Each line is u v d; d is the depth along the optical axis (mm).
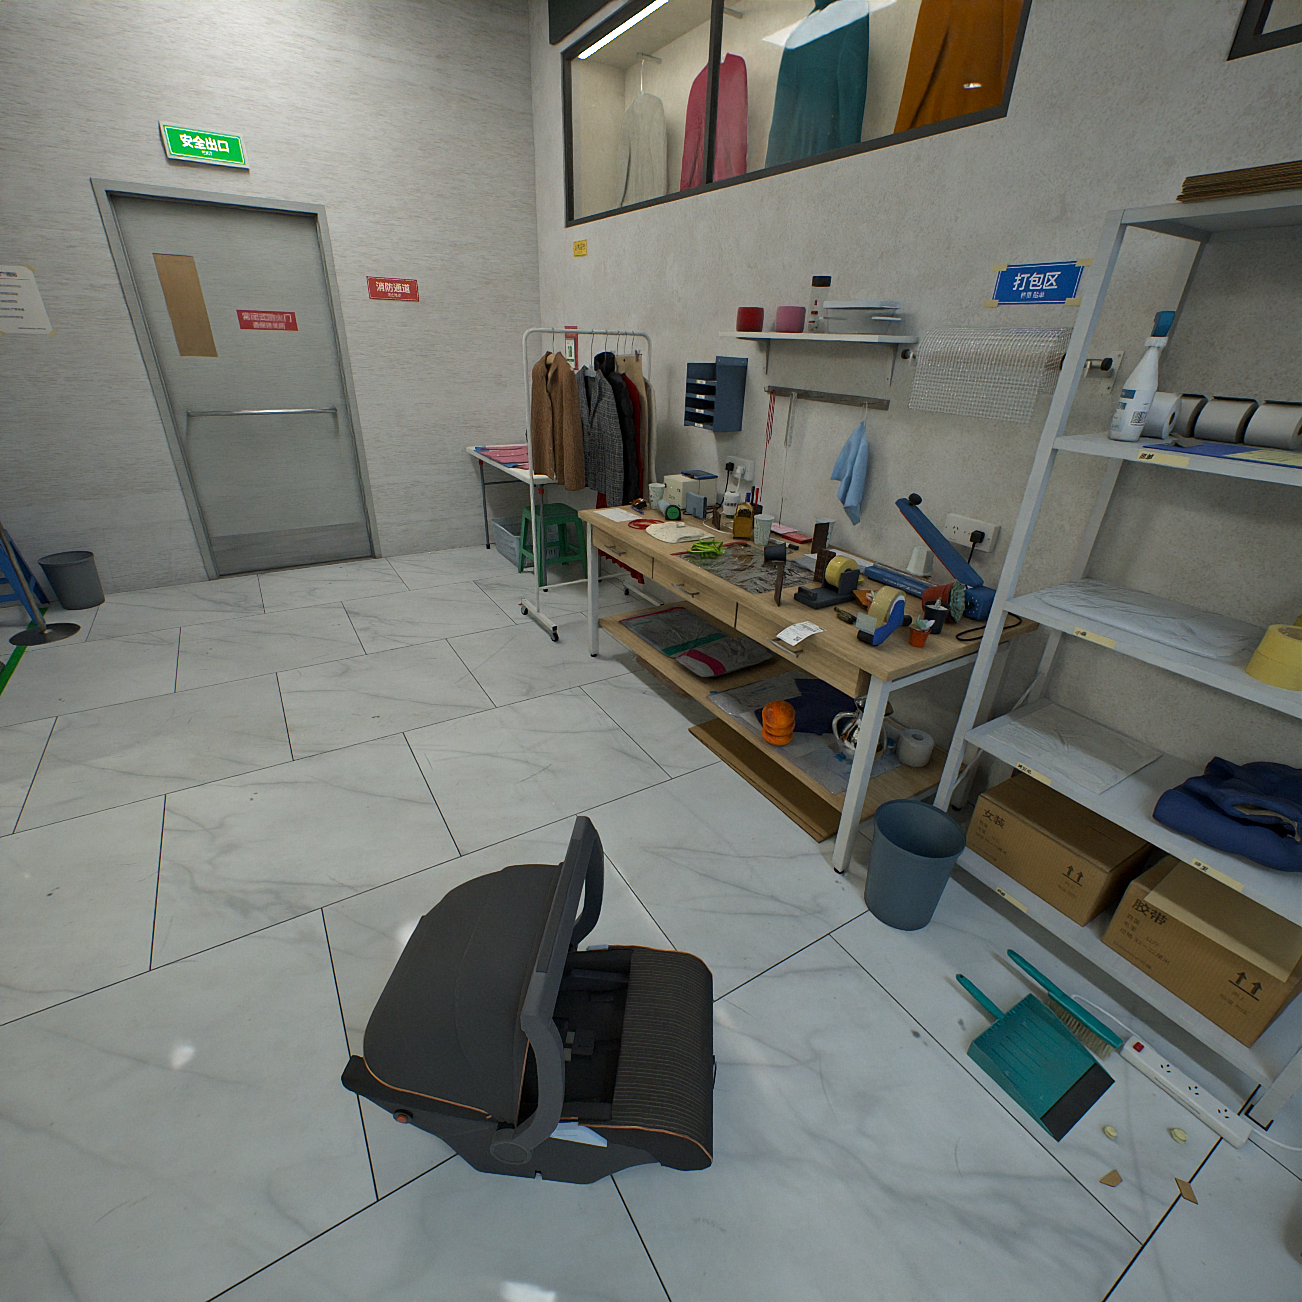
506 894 1233
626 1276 1130
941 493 2166
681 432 3358
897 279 2138
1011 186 1788
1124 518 1724
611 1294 1108
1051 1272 1153
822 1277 1137
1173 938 1502
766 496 2907
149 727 2592
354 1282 1111
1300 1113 1409
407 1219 1192
